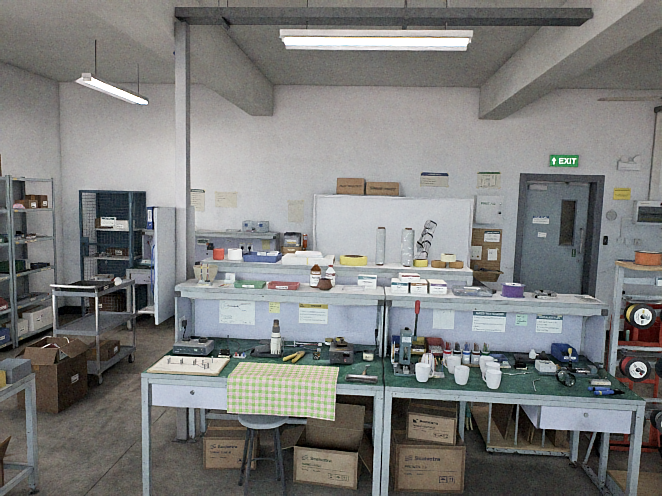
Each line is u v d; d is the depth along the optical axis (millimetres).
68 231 7161
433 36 3254
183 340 3221
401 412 3790
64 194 7110
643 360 3017
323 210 6193
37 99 6525
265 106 6291
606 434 3165
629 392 2755
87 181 7066
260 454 3525
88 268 7194
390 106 6653
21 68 6192
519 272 6742
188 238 3573
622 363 3089
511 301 3135
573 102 6477
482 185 6666
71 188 7093
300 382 2777
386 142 6704
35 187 6547
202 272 3391
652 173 6449
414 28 4307
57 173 6992
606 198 6566
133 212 6659
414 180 6727
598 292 6695
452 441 3105
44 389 4076
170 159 6946
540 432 3839
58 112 6966
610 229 6602
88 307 7242
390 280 3554
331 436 3457
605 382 2850
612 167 6521
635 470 2691
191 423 3655
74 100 6963
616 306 3081
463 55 5084
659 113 6370
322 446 3477
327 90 6693
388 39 3297
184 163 3475
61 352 4134
